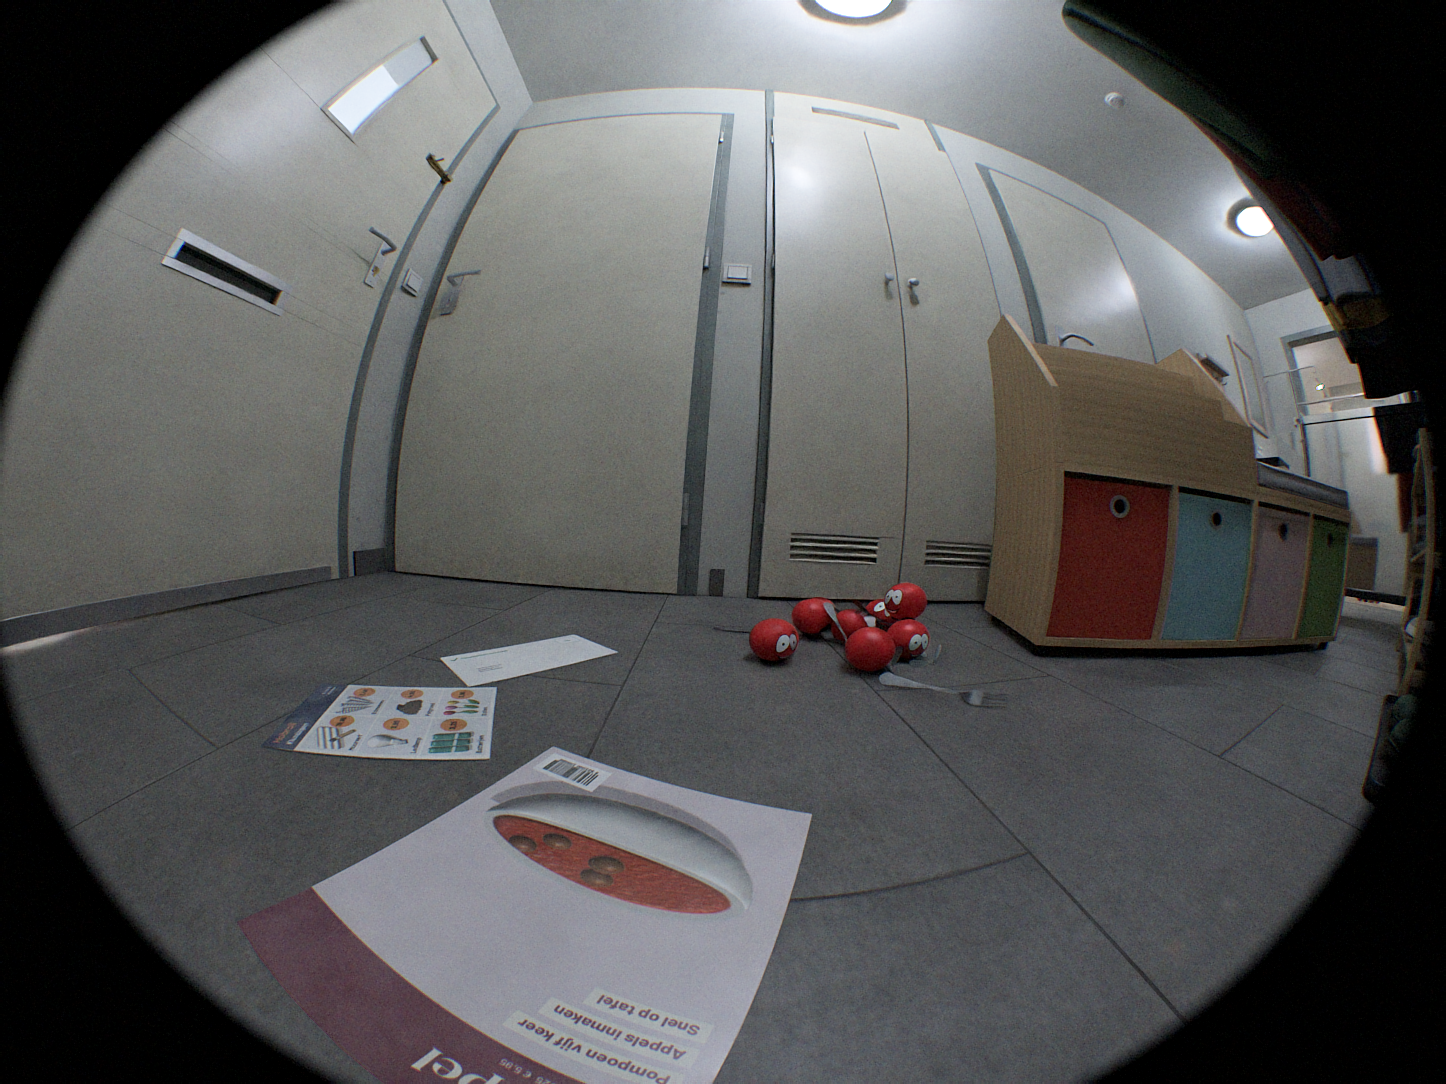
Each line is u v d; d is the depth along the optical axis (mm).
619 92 873
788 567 1008
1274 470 308
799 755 307
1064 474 543
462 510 991
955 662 543
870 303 957
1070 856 132
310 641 402
